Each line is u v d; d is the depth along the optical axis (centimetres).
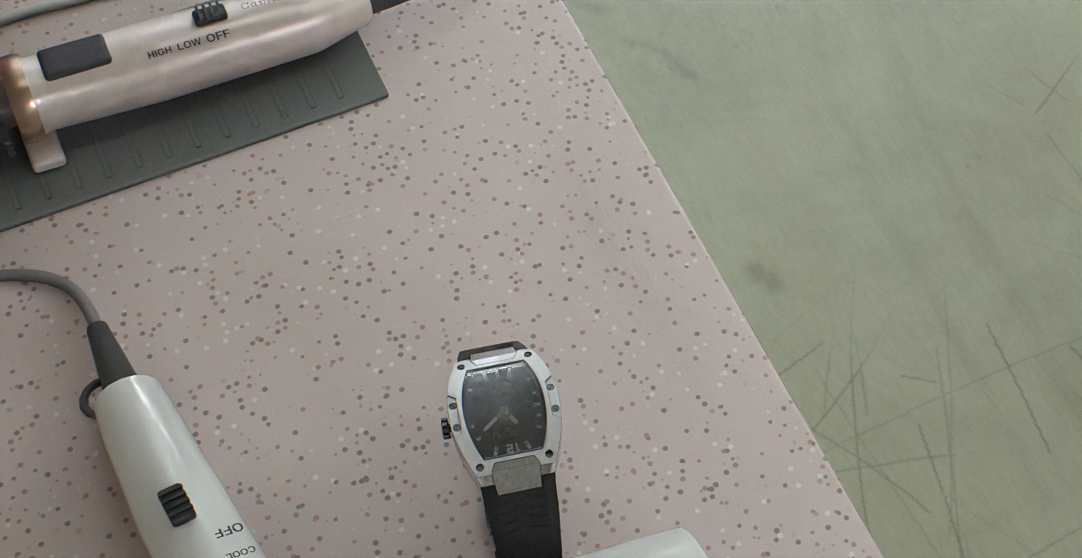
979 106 184.6
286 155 74.2
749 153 179.5
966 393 165.8
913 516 158.5
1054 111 184.8
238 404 67.7
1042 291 172.5
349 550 64.7
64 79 70.7
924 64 187.3
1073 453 163.0
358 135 75.0
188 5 78.3
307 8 74.2
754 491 67.0
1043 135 183.0
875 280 172.0
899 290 171.6
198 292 70.3
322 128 75.1
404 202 73.2
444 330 70.0
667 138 179.9
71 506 65.0
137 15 77.8
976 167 180.2
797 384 165.2
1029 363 168.0
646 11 189.0
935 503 159.4
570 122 76.0
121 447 63.0
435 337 69.8
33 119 70.4
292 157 74.1
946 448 162.5
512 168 74.5
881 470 160.9
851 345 167.9
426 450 67.1
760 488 67.1
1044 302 171.8
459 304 70.7
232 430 67.1
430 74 77.0
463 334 70.0
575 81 77.2
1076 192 179.3
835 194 177.4
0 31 76.9
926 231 175.6
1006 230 176.2
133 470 62.3
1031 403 165.6
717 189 176.9
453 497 66.1
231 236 71.8
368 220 72.6
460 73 77.1
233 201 72.8
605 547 60.9
